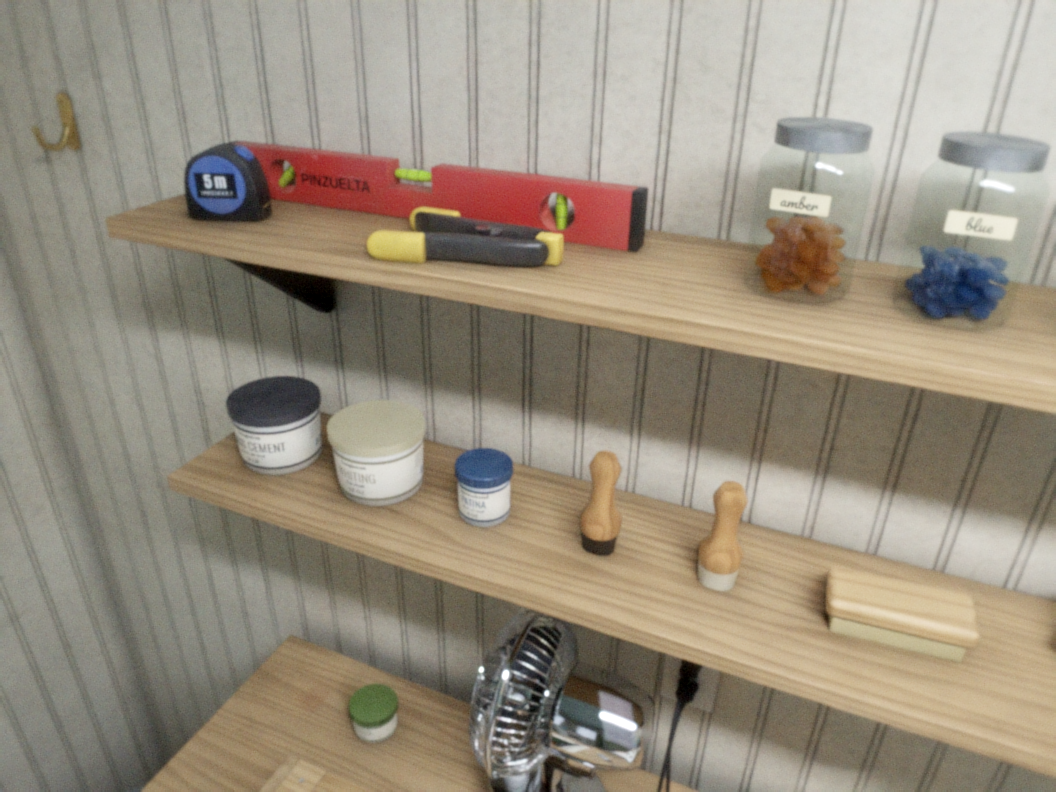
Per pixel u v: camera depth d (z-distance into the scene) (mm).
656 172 715
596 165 735
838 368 522
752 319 551
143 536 1349
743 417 787
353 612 1196
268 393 907
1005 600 735
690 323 551
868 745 904
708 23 643
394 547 791
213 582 1321
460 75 751
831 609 682
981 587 751
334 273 663
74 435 1300
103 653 1504
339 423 850
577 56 698
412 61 764
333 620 1226
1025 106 579
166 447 1207
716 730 993
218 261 989
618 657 1006
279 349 1013
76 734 1481
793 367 743
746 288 605
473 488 799
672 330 559
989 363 495
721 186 697
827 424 754
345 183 767
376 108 803
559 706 843
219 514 1227
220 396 1102
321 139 846
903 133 620
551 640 926
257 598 1287
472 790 1013
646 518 840
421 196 739
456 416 940
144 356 1132
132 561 1402
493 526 824
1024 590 745
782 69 636
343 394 1001
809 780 966
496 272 627
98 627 1480
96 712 1517
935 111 605
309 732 1086
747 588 746
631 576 759
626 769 837
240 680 1430
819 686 645
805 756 951
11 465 1248
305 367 1008
